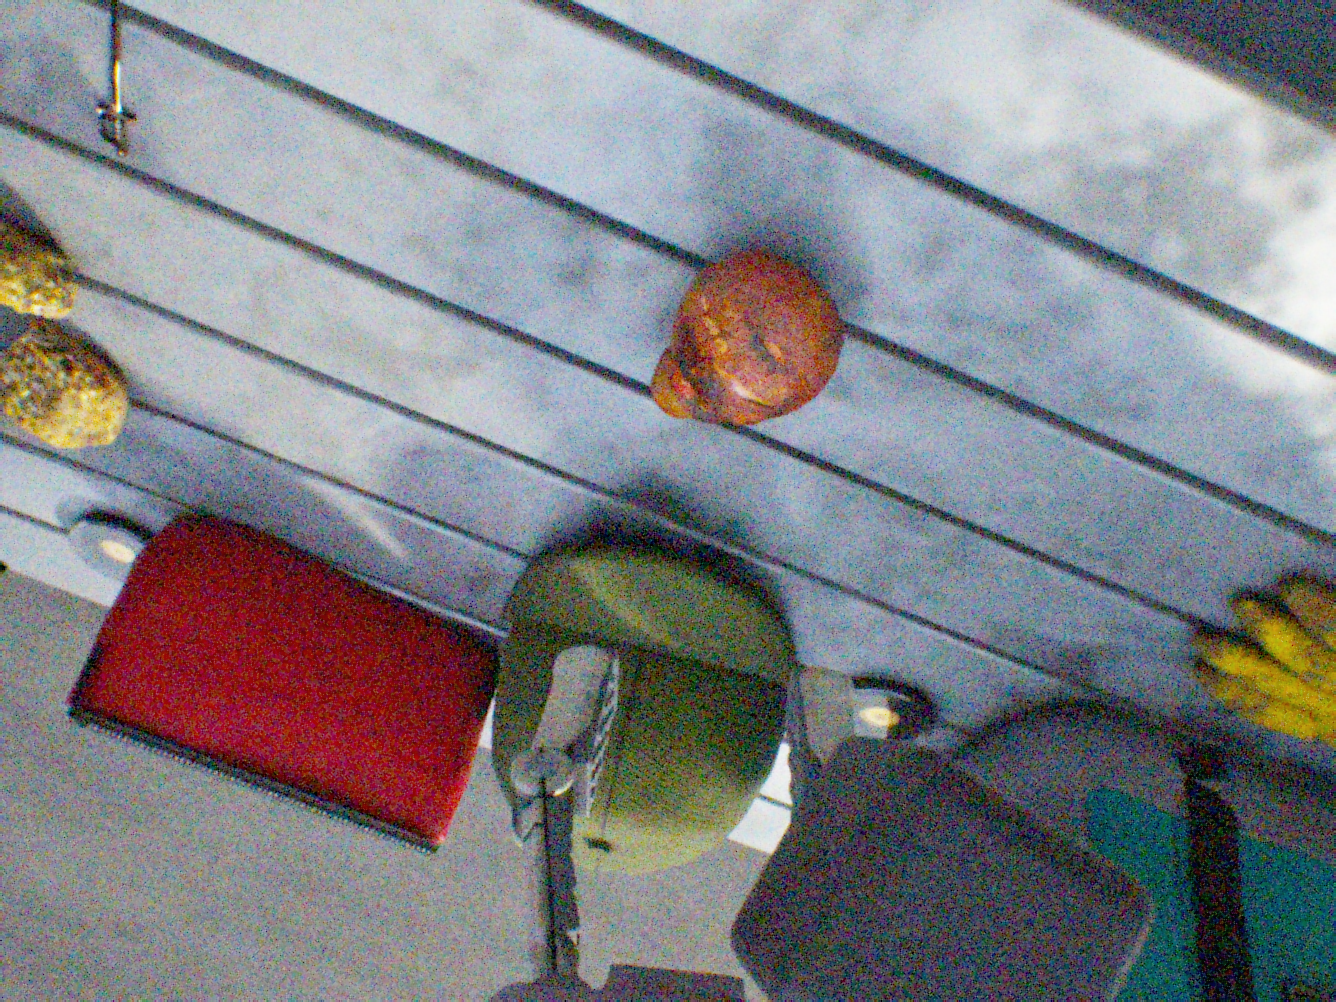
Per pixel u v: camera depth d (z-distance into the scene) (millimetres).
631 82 373
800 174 384
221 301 487
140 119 426
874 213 389
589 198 409
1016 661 557
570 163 400
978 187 374
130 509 619
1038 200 373
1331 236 360
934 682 578
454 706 608
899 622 549
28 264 463
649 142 387
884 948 89
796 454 486
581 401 485
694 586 513
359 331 483
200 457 571
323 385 513
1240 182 354
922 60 347
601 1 355
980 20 335
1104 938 91
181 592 570
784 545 525
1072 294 396
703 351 392
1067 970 90
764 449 484
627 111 381
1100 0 333
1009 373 426
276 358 511
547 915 190
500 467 528
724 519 521
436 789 590
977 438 453
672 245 426
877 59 350
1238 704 513
